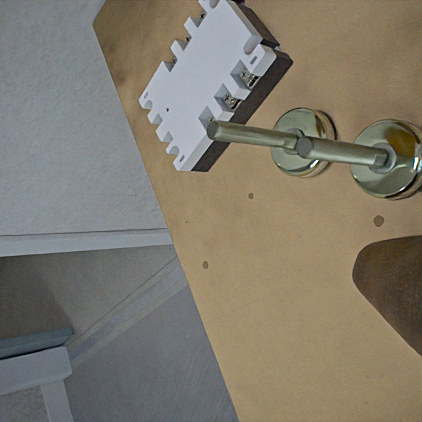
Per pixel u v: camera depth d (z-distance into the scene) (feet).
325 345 0.968
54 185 2.413
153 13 1.361
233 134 0.811
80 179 2.454
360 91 0.912
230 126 0.807
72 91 1.871
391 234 0.870
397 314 0.670
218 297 1.181
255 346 1.097
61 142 2.128
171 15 1.305
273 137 0.883
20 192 2.355
